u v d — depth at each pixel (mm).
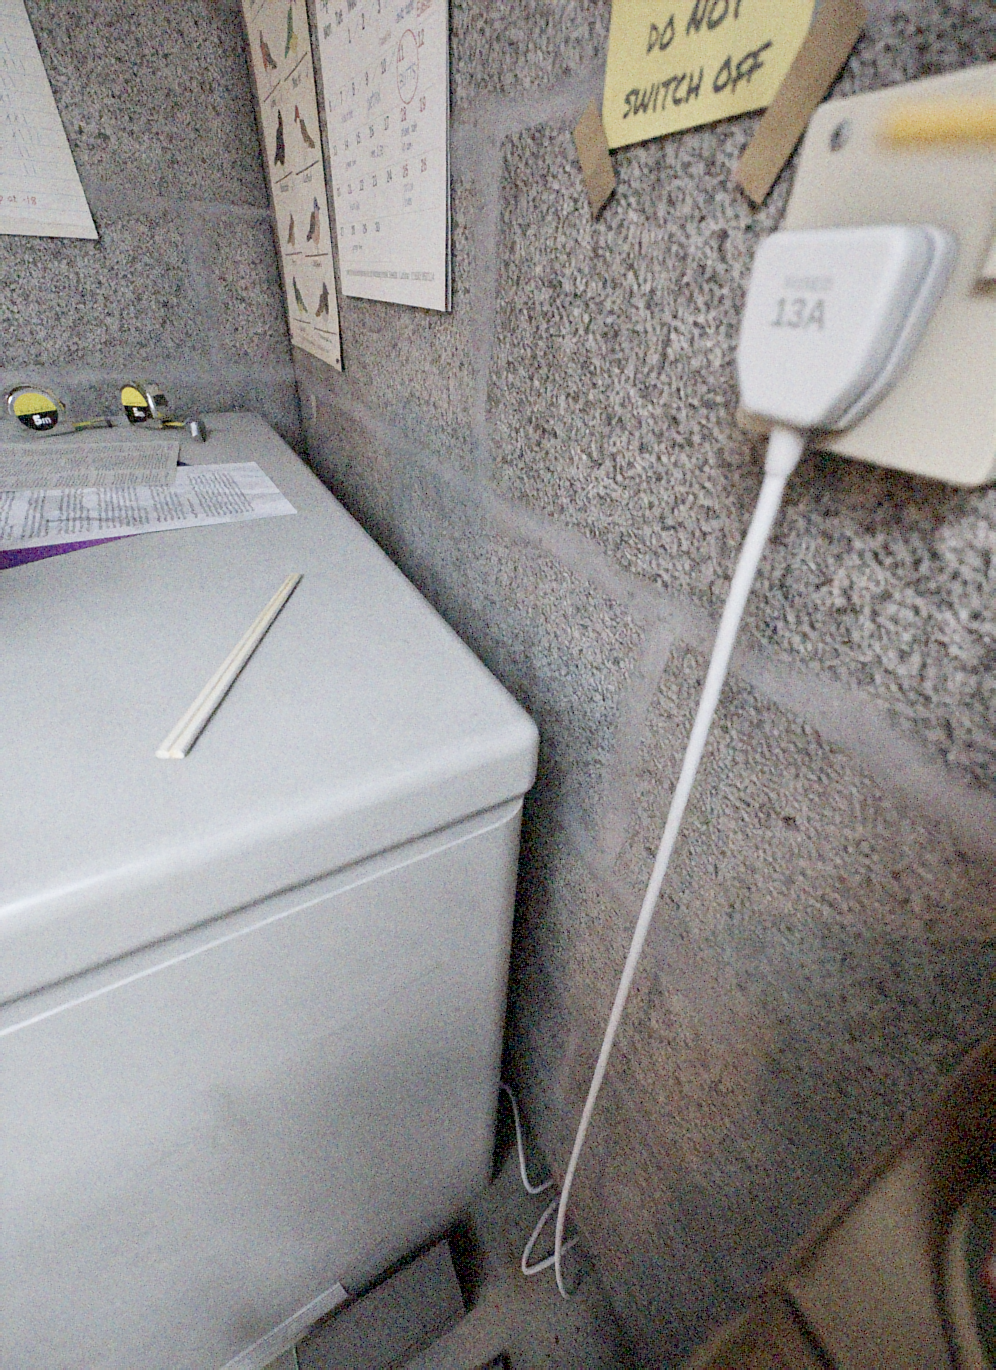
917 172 142
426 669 341
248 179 838
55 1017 235
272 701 307
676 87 223
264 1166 395
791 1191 332
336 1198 493
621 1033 482
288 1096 363
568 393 334
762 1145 346
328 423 875
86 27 696
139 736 279
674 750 327
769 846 280
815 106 181
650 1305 575
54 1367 390
